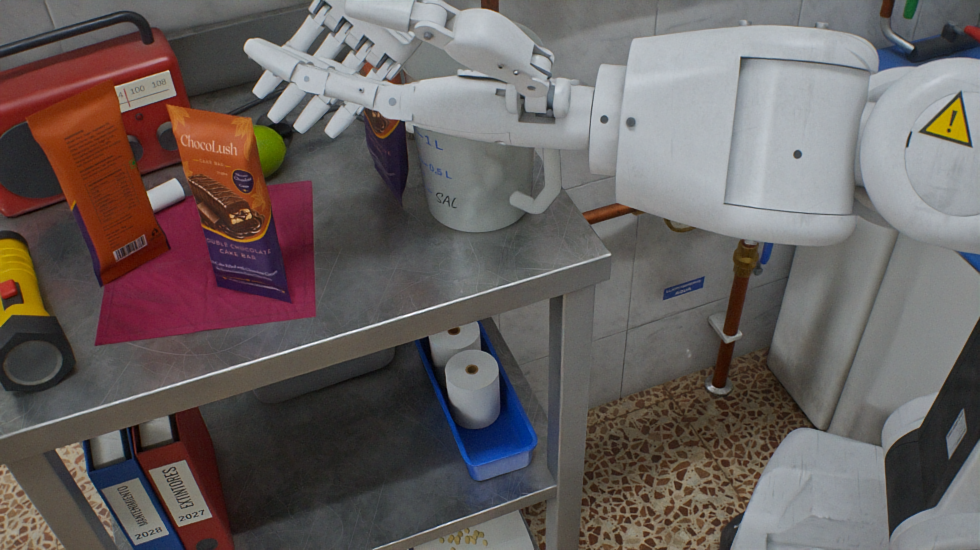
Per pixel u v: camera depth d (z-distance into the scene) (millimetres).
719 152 424
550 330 989
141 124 951
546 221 922
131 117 941
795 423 1841
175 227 931
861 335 1613
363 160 1001
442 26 388
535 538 1680
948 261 1328
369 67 847
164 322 838
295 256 895
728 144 422
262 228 783
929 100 393
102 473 906
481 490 1149
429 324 855
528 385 1265
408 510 1132
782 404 1876
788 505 1321
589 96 440
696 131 425
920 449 990
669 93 424
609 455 1803
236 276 838
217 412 1246
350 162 999
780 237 423
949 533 904
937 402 961
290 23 1087
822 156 416
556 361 1001
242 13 1075
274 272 819
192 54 1066
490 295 860
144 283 875
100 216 812
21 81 898
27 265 847
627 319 1736
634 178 437
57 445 780
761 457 1787
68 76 901
